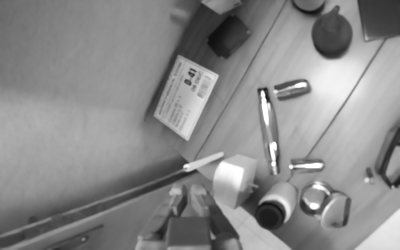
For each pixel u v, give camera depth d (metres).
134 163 0.673
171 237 0.160
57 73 0.335
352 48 0.318
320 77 0.350
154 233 0.208
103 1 0.318
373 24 0.290
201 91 0.470
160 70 0.516
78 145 0.462
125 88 0.470
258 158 0.420
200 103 0.474
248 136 0.427
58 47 0.311
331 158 0.351
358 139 0.326
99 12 0.325
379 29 0.286
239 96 0.429
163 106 0.525
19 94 0.304
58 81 0.344
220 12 0.425
